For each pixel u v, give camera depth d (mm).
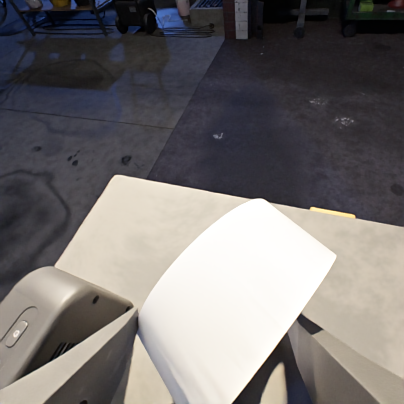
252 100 1552
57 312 108
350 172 1121
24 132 1588
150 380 155
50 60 2293
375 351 152
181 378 87
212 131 1400
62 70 2126
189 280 94
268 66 1805
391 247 191
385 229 201
